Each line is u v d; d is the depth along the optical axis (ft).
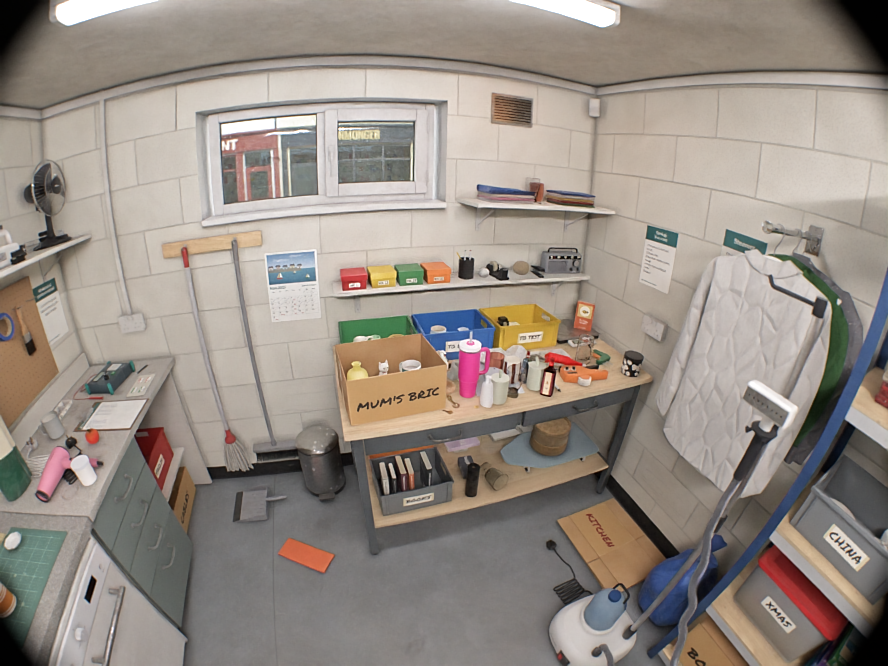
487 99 5.550
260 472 7.219
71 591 1.908
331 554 5.642
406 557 5.743
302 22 3.208
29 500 2.437
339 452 6.869
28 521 2.210
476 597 5.055
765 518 3.595
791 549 2.179
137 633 2.584
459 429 5.038
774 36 1.981
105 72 3.006
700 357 3.605
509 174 6.218
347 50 4.438
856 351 2.340
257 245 5.461
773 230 2.486
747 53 2.575
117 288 4.943
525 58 4.729
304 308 6.163
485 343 6.222
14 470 2.415
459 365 5.046
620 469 6.746
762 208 3.491
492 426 5.200
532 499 6.954
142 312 5.256
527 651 4.166
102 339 5.143
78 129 3.679
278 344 6.277
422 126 5.755
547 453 6.499
